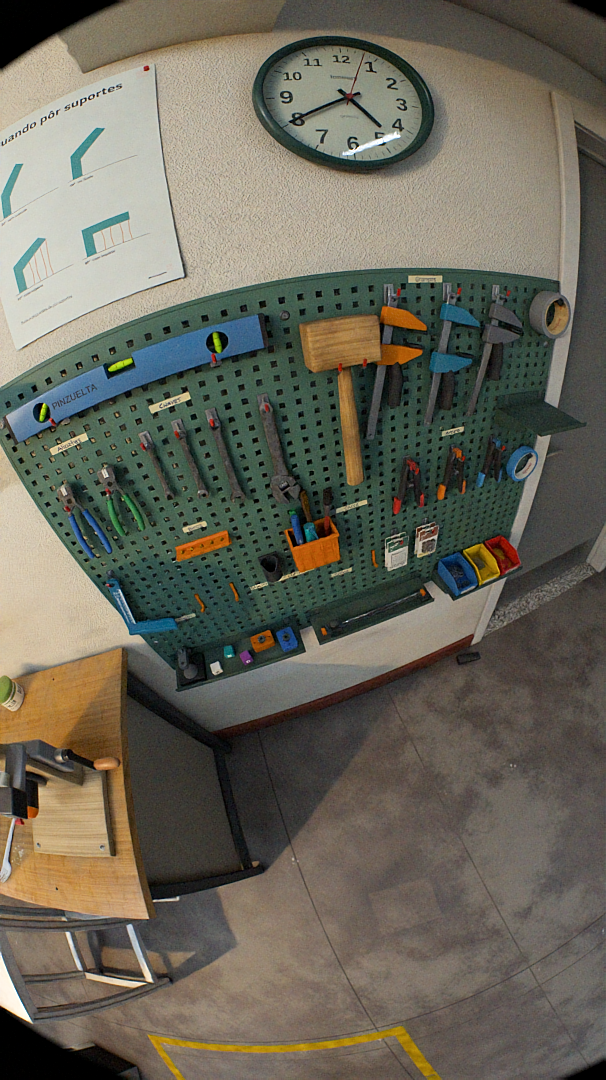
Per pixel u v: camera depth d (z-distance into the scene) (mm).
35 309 300
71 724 605
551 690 1390
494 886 811
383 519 819
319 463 658
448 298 498
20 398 371
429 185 376
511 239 472
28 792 358
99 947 502
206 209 322
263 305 454
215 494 618
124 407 452
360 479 647
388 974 579
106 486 498
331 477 689
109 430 463
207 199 312
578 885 703
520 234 466
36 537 527
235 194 320
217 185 301
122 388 410
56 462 450
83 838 396
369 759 1296
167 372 425
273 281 417
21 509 479
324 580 884
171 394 473
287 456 624
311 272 442
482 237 461
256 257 399
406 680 1550
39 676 697
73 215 238
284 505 692
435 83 216
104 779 511
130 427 476
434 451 739
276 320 459
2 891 216
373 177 352
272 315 452
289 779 1252
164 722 944
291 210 363
